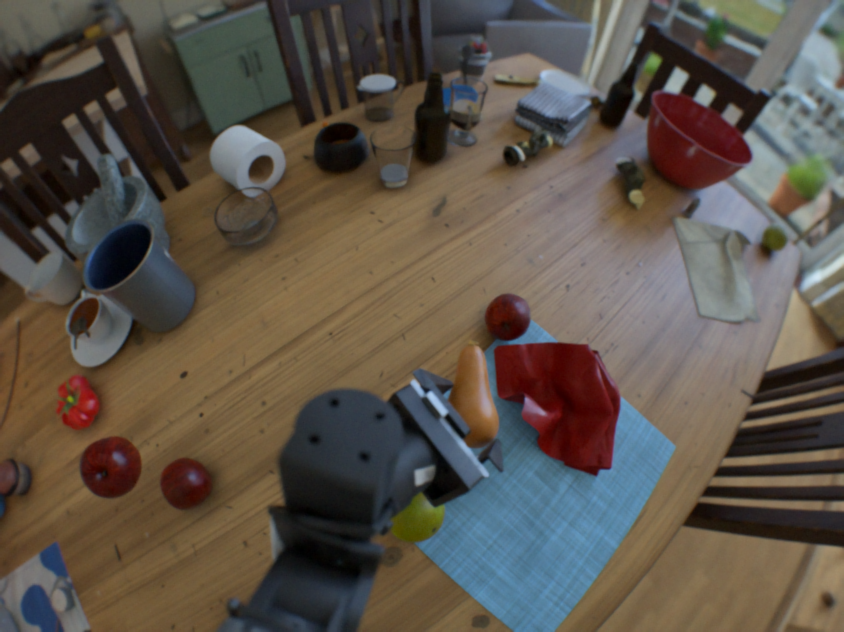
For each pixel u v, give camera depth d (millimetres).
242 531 388
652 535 373
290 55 652
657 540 369
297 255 588
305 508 189
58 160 497
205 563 364
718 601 816
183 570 357
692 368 486
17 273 881
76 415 411
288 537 191
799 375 471
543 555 373
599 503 400
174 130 1686
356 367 496
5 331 517
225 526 390
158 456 428
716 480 1038
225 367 494
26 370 479
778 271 587
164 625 317
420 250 591
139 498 397
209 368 493
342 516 182
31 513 363
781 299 551
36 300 509
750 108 623
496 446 320
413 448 261
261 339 516
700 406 455
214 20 1381
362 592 170
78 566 338
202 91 1614
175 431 446
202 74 1540
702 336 513
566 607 339
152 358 498
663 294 553
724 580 851
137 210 478
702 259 593
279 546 199
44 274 517
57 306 545
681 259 592
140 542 368
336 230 613
